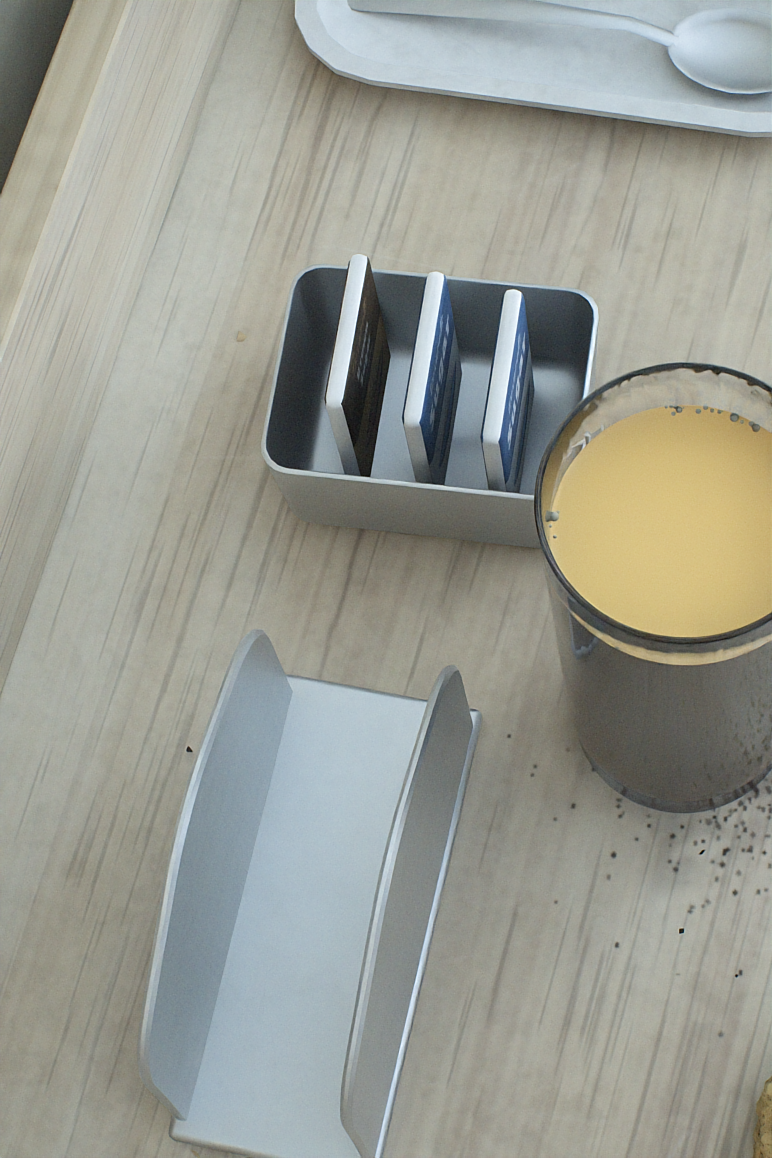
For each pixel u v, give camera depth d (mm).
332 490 737
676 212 794
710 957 717
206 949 697
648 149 802
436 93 803
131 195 772
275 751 740
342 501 745
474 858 733
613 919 723
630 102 793
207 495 777
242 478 778
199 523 774
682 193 796
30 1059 725
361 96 818
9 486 727
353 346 718
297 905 728
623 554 617
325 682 749
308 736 744
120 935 735
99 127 731
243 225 806
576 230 795
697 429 626
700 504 620
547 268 792
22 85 789
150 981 649
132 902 737
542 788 738
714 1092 705
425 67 811
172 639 763
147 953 732
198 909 680
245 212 808
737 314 781
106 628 766
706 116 789
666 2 816
